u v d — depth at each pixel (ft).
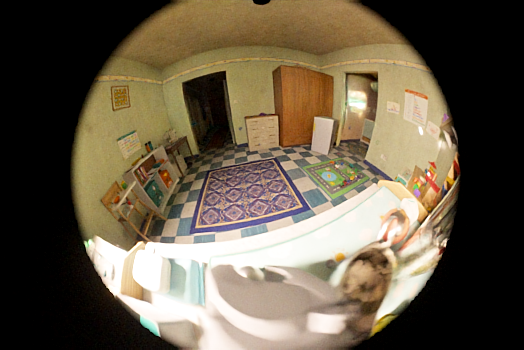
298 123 8.176
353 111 8.182
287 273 0.214
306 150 8.621
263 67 6.524
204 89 16.961
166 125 6.367
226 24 2.002
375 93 7.177
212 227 3.628
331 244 0.512
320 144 7.666
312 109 7.711
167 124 6.502
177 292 0.230
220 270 0.197
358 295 0.165
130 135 2.701
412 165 2.447
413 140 2.094
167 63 3.453
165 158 5.266
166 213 4.028
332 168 6.232
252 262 0.489
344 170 5.947
